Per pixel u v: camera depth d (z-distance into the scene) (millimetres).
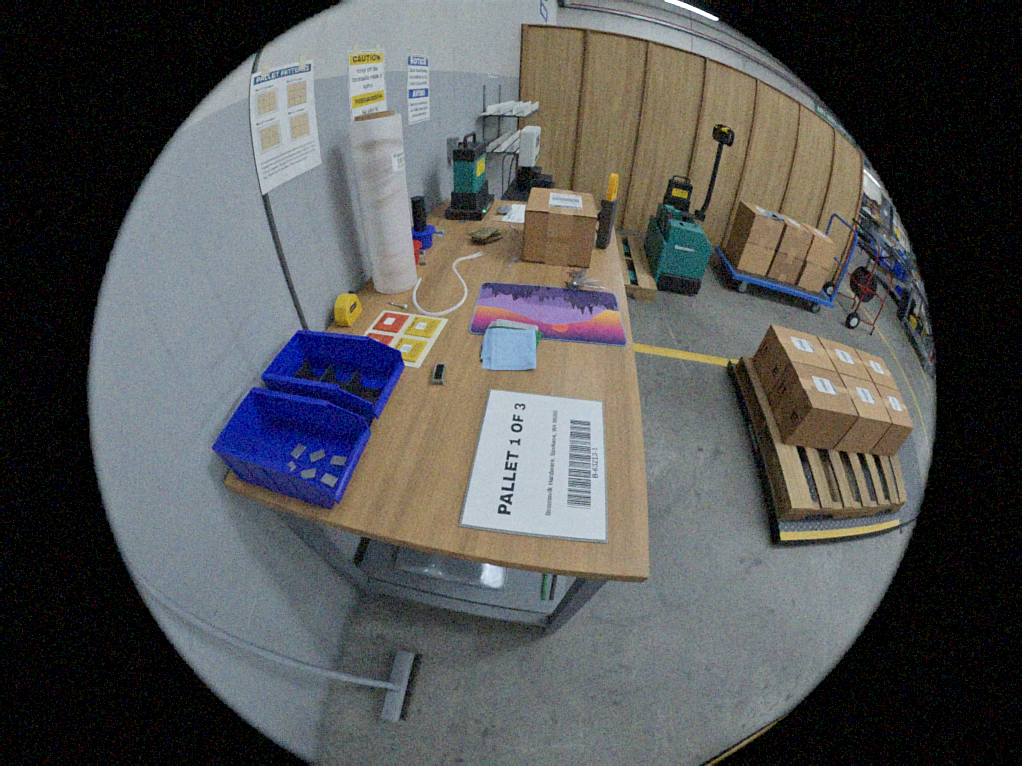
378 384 732
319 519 534
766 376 1765
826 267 2529
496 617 1043
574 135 3075
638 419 696
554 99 2839
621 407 716
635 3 4388
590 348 837
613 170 3263
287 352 674
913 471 1488
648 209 3483
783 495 1439
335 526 540
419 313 913
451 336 851
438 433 659
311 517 537
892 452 1405
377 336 836
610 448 647
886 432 1313
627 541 526
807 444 1492
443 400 714
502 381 755
